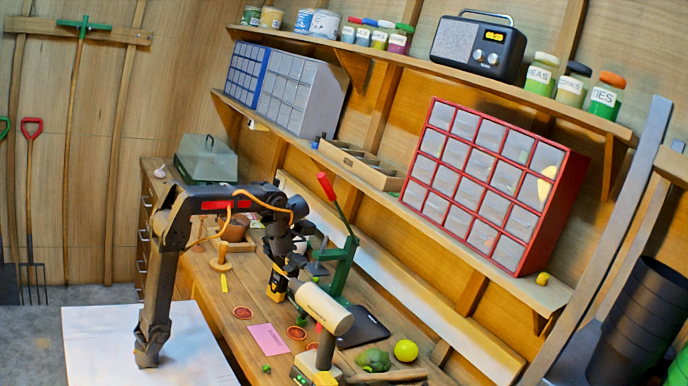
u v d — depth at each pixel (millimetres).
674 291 413
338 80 1488
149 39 1850
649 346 437
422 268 1283
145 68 1959
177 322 1035
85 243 2154
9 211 1754
